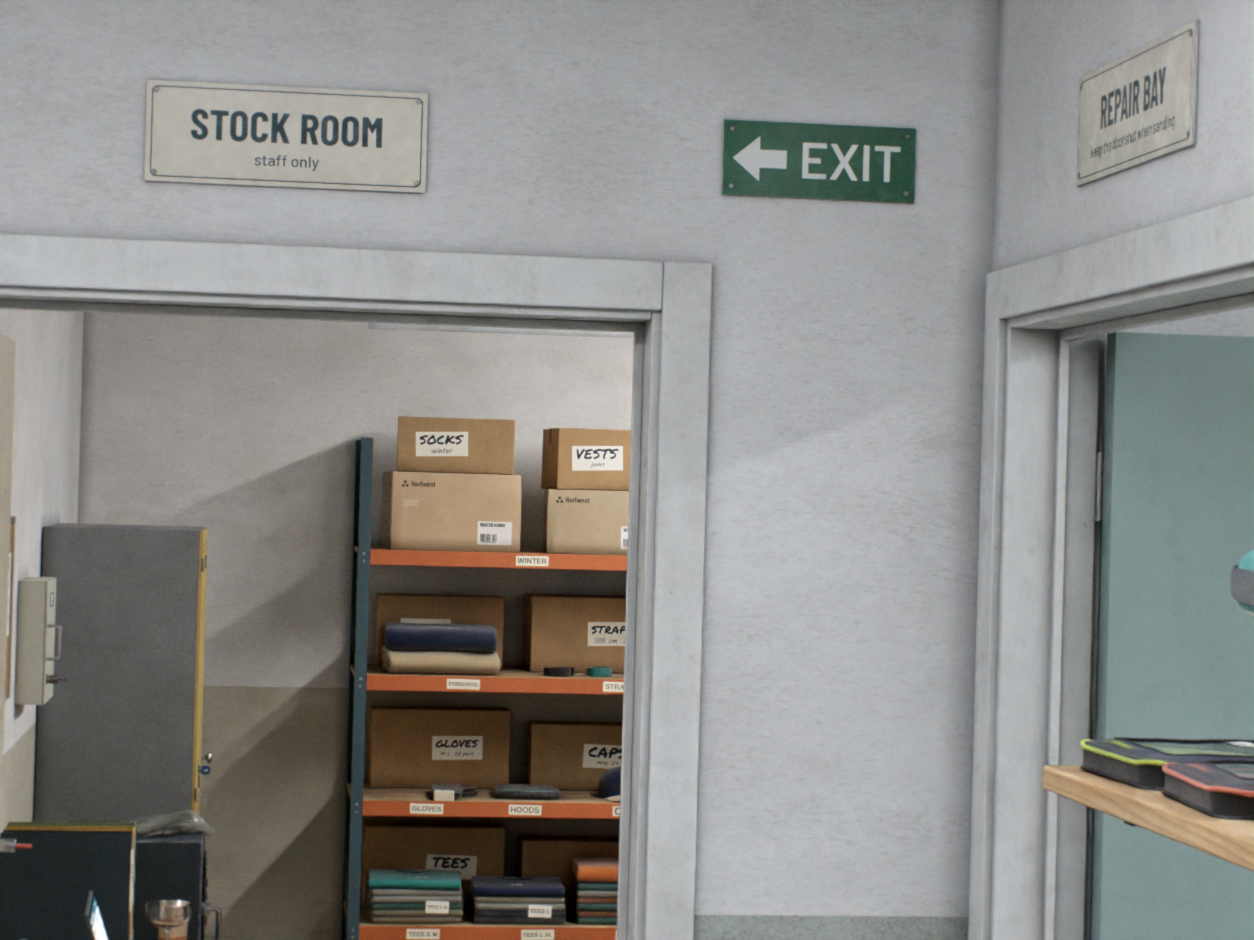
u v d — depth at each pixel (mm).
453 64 3449
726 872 3493
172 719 7093
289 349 8499
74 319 8010
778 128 3502
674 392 3472
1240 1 2659
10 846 4386
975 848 3489
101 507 8417
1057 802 3441
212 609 8462
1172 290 2827
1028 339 3451
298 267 3407
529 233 3462
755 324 3502
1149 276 2866
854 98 3521
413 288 3427
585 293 3457
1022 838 3447
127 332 8430
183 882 6405
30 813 6962
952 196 3539
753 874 3498
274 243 3417
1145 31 2947
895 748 3525
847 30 3520
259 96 3410
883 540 3524
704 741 3490
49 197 3379
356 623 8014
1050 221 3284
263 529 8485
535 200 3463
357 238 3431
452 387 8569
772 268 3505
